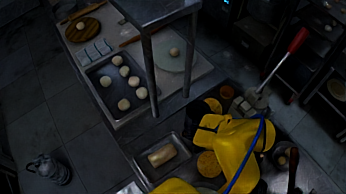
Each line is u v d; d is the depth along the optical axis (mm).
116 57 1180
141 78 1153
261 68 2343
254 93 642
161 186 342
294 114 2009
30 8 3099
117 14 1483
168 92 1104
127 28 1390
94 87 1104
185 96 1106
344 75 1480
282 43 1859
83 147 1829
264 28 2289
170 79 1150
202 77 1196
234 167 395
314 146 1806
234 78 2261
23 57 2482
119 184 1656
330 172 1645
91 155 1790
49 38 2667
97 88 1117
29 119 1973
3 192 1351
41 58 2457
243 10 2289
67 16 1516
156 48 1230
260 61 2357
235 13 2399
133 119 1042
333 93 1772
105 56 1249
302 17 1553
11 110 2027
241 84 2217
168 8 624
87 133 1908
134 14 608
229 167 401
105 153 1805
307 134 1880
